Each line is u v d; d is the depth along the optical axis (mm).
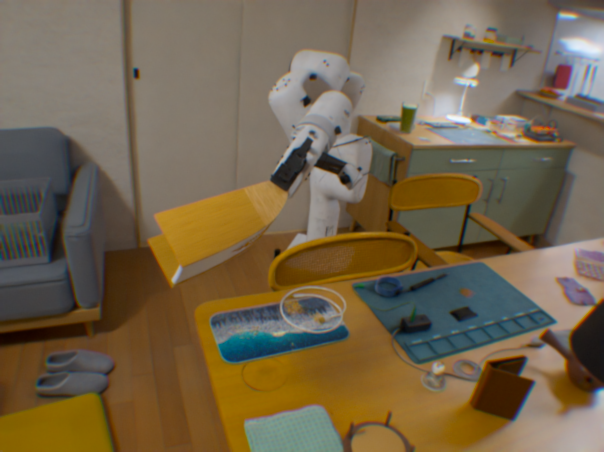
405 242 1284
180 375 1706
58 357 1672
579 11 2800
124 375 1671
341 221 2966
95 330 1876
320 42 2357
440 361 891
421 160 2221
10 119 1953
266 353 868
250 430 685
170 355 1797
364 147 1225
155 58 2122
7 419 1348
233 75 2305
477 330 987
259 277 2372
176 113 2292
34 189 1755
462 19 2570
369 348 911
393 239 1273
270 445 672
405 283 1138
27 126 1998
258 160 2561
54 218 1787
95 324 1910
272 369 834
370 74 2533
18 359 1665
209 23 2135
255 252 2598
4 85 1875
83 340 1812
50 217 1701
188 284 2253
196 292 2200
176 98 2255
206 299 2157
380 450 676
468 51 2659
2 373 1588
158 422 1498
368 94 2591
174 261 607
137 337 1869
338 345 911
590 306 1113
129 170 2287
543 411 782
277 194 639
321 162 757
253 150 2520
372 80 2556
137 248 2514
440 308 1052
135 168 2349
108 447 1329
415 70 2626
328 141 769
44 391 1507
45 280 1562
